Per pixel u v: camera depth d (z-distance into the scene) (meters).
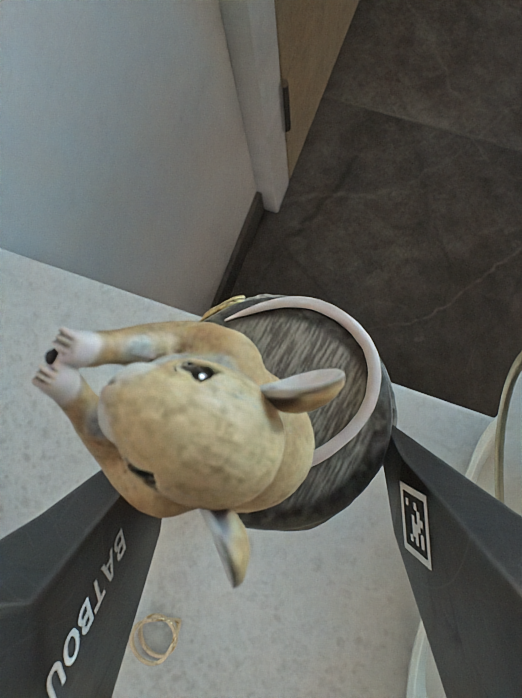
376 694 0.263
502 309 1.035
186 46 0.582
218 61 0.674
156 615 0.272
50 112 0.413
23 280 0.316
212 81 0.677
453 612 0.090
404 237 1.076
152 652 0.273
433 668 0.259
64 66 0.410
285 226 1.101
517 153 1.084
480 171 1.085
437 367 1.027
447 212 1.076
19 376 0.306
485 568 0.079
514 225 1.060
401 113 1.120
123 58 0.479
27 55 0.371
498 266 1.049
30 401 0.303
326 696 0.265
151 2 0.491
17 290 0.315
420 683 0.252
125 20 0.463
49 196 0.446
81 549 0.083
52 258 0.480
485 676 0.081
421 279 1.058
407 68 1.136
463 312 1.041
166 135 0.608
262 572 0.277
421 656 0.251
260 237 1.102
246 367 0.079
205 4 0.591
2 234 0.408
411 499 0.104
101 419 0.063
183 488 0.065
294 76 0.880
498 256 1.053
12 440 0.300
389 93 1.130
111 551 0.093
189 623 0.276
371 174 1.104
